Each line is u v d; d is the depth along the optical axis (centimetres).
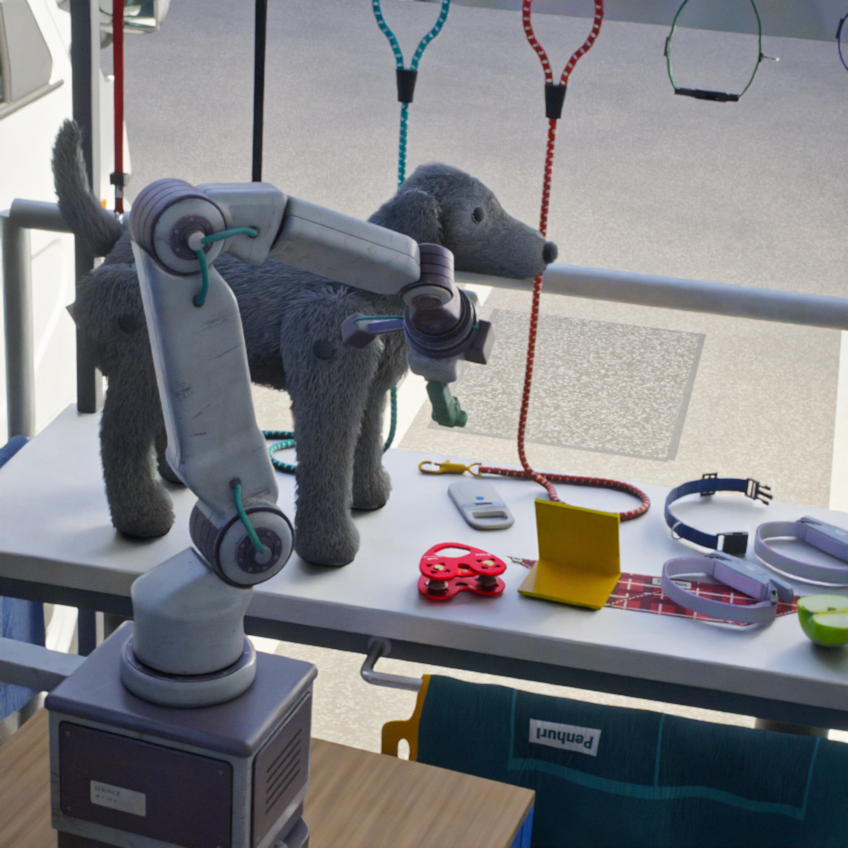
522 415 248.3
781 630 221.8
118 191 246.7
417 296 172.0
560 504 224.9
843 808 209.9
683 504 251.6
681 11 227.2
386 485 244.2
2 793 198.6
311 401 220.3
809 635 217.4
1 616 266.6
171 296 160.9
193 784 172.8
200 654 173.6
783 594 227.6
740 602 227.4
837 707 212.9
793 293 246.1
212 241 158.1
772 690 213.9
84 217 228.0
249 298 221.8
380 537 238.0
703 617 223.5
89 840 180.6
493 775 218.0
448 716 216.4
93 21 246.4
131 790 175.5
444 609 222.0
